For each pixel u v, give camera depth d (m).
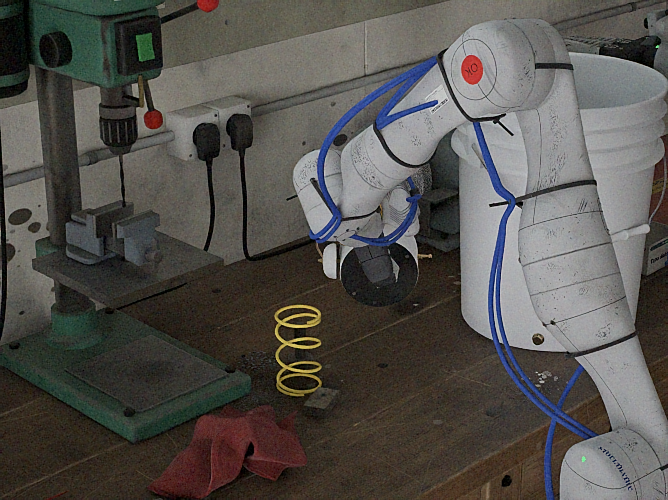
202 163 2.266
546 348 2.054
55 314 2.011
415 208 1.791
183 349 2.008
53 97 1.891
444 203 2.414
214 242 2.331
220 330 2.132
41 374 1.948
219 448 1.723
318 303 2.219
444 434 1.843
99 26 1.719
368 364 2.027
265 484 1.735
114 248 1.873
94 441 1.833
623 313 1.388
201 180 2.274
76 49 1.767
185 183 2.252
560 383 1.970
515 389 1.955
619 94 2.142
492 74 1.380
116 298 1.783
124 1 1.706
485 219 2.025
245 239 2.305
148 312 2.193
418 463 1.778
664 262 2.338
